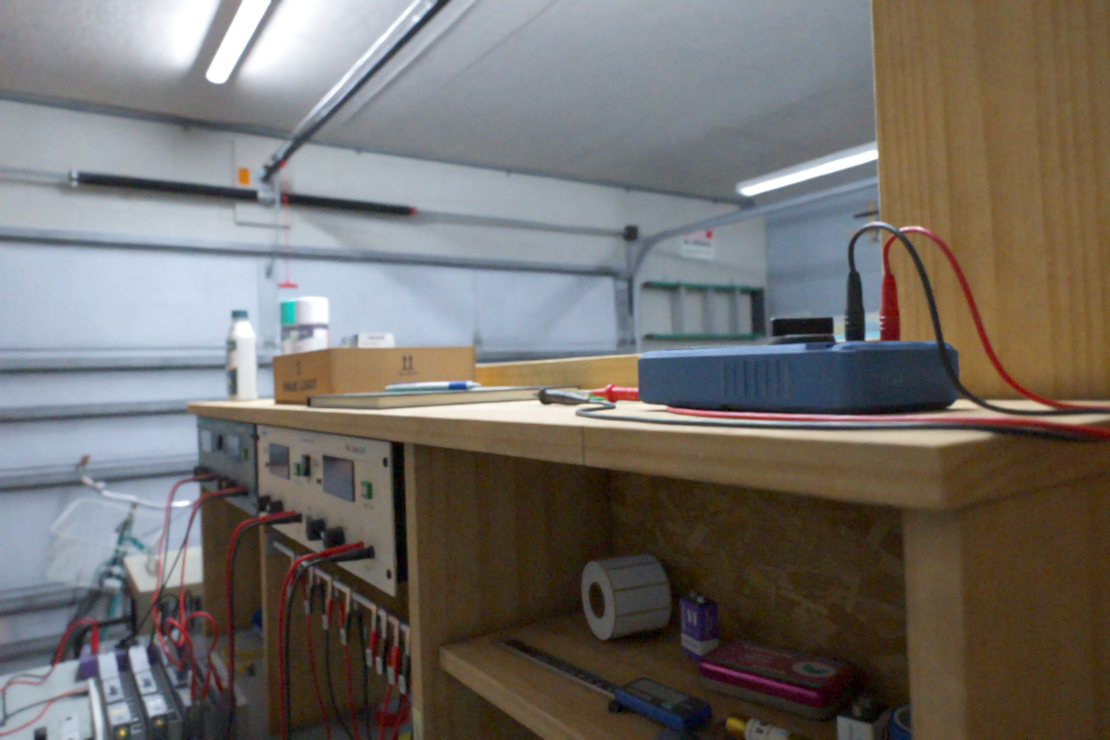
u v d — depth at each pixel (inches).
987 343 13.60
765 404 15.85
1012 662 10.26
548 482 26.76
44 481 130.87
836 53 129.81
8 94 132.75
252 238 156.04
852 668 19.24
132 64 123.78
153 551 65.28
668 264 221.95
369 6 107.59
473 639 24.60
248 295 153.20
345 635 30.27
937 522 9.83
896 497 9.63
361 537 27.60
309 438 32.79
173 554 71.88
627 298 209.22
